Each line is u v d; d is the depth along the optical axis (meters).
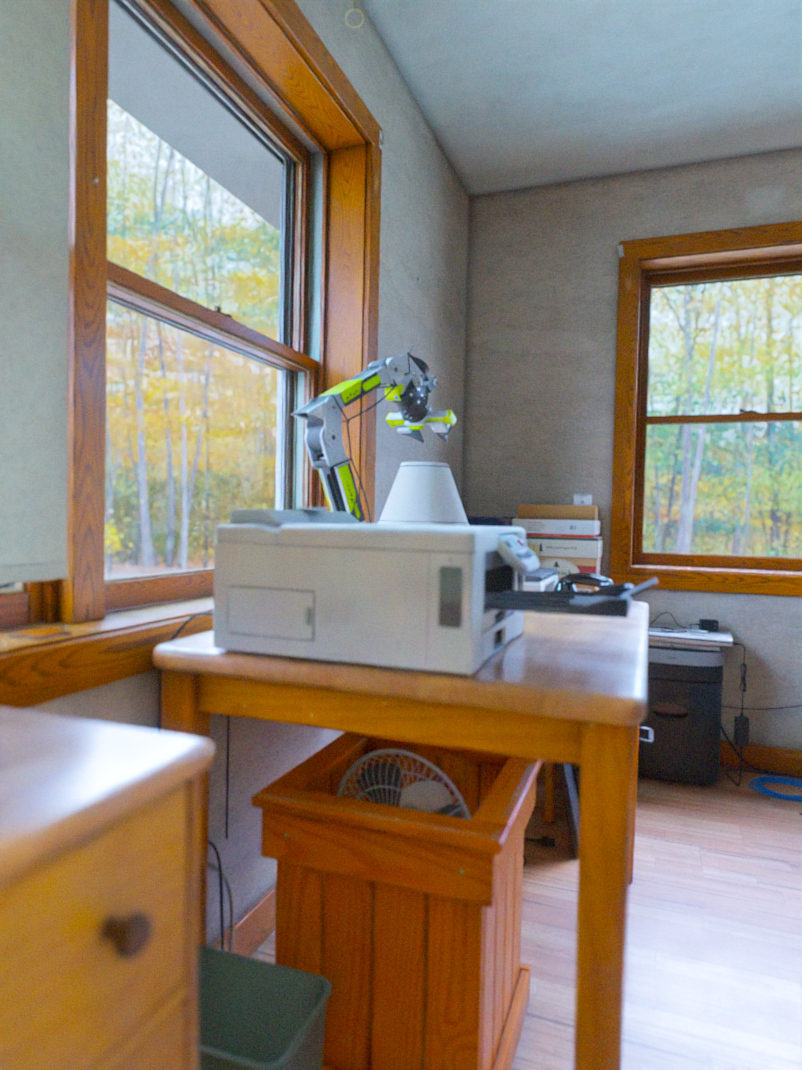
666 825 2.153
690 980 1.426
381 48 2.027
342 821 1.050
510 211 2.945
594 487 2.847
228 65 1.601
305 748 1.711
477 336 3.007
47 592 1.106
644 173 2.753
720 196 2.658
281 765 1.600
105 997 0.518
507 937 1.197
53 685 0.954
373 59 1.974
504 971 1.182
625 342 2.775
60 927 0.476
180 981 0.603
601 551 2.749
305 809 1.072
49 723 0.666
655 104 2.318
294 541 0.996
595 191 2.820
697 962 1.485
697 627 2.720
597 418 2.837
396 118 2.158
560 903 1.702
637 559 2.918
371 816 1.041
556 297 2.885
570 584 1.754
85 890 0.496
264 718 1.047
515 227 2.939
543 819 2.176
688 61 2.098
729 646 2.427
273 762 1.565
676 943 1.550
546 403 2.909
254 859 1.501
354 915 1.079
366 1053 1.077
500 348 2.973
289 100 1.744
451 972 1.024
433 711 0.951
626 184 2.778
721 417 2.793
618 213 2.791
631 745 0.846
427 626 0.927
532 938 1.557
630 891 1.764
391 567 0.943
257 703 1.051
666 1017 1.318
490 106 2.349
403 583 0.938
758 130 2.457
